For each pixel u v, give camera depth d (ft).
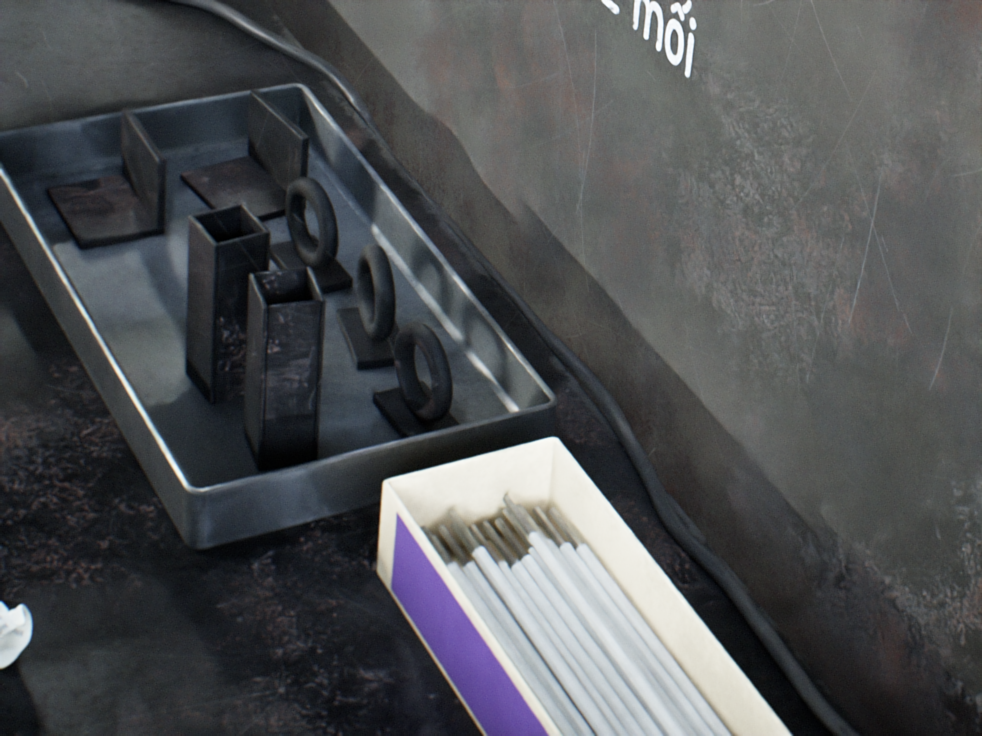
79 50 4.173
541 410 3.327
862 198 3.135
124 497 3.204
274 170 3.847
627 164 3.674
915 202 3.033
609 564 3.108
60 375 3.405
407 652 3.026
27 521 3.139
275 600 3.074
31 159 3.784
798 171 3.258
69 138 3.801
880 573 3.244
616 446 3.434
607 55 3.672
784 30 3.231
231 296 3.299
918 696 3.212
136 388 3.382
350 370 3.481
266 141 3.846
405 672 2.996
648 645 2.989
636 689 2.904
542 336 3.644
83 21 4.260
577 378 3.941
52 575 3.060
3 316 3.504
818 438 3.325
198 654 2.975
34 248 3.544
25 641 2.921
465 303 3.546
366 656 3.010
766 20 3.266
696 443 3.628
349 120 4.094
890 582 3.226
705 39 3.413
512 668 2.816
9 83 4.051
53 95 4.037
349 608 3.080
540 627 2.987
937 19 2.930
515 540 3.120
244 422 3.312
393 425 3.377
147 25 4.278
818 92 3.184
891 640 3.247
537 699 2.779
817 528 3.366
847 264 3.191
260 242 3.285
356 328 3.542
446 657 2.978
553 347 3.616
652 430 3.744
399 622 3.070
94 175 3.825
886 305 3.127
